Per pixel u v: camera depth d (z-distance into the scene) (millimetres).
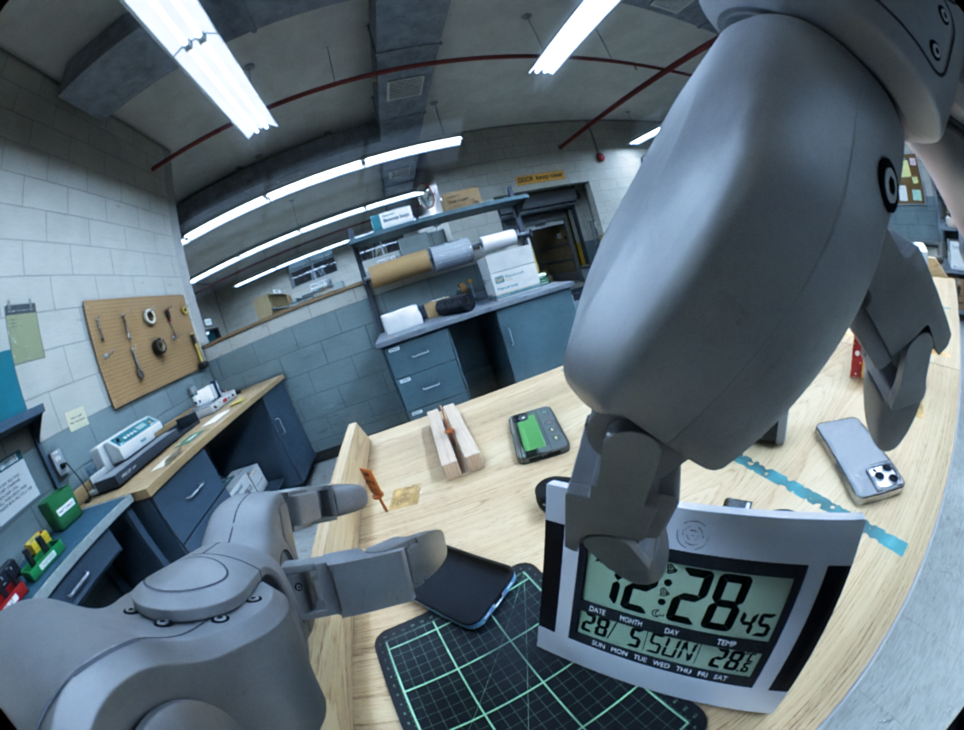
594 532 79
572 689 157
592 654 169
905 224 1792
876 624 67
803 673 82
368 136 3326
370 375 2718
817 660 83
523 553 314
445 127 4198
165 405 1630
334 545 315
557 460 460
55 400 695
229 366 2389
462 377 2265
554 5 1809
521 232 2600
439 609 252
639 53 2673
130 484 810
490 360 2889
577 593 184
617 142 5141
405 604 278
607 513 71
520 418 600
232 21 843
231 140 2394
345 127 3262
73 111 570
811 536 94
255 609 55
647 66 2382
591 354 52
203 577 54
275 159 3095
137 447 1041
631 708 127
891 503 137
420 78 2266
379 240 2437
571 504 74
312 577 169
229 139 2357
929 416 161
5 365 356
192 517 953
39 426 521
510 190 2632
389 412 2814
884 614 67
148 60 692
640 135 4635
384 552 130
